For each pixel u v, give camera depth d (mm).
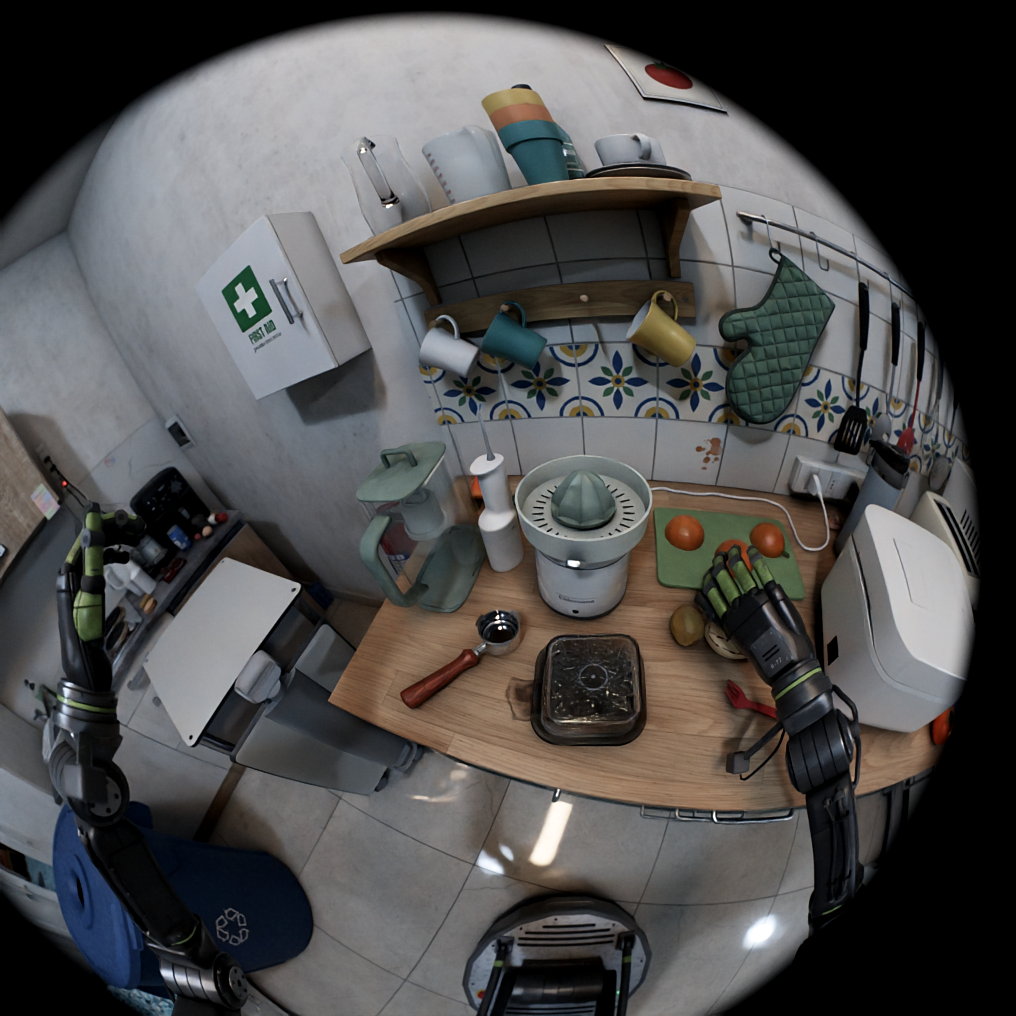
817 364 223
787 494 423
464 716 412
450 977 447
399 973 479
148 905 91
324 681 646
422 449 446
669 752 282
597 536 352
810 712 130
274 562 1402
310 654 608
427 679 435
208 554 1095
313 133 224
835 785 69
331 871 848
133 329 776
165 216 373
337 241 444
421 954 542
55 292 447
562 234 322
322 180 326
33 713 623
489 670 449
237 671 561
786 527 388
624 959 247
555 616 472
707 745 263
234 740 556
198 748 1038
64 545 867
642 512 347
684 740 282
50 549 801
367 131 225
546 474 436
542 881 674
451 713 421
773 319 209
